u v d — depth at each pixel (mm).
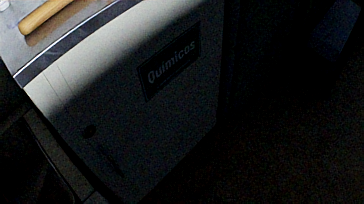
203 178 1126
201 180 1121
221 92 1062
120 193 798
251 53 905
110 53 456
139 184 871
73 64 404
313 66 1251
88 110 491
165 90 669
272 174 1104
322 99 1306
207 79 821
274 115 1277
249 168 1132
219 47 764
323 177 1060
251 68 994
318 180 1055
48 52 330
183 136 928
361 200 956
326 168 1082
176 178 1136
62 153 751
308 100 1310
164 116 740
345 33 1252
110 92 514
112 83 504
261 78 1188
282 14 952
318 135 1186
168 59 603
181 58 642
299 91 1348
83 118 492
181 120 841
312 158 1122
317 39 1244
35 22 343
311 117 1249
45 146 768
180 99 757
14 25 376
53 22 359
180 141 933
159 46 552
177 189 1106
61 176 720
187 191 1098
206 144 1219
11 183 929
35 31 353
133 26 461
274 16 892
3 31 372
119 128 605
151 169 877
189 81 739
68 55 386
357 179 1021
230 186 1094
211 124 1089
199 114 928
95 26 371
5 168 871
